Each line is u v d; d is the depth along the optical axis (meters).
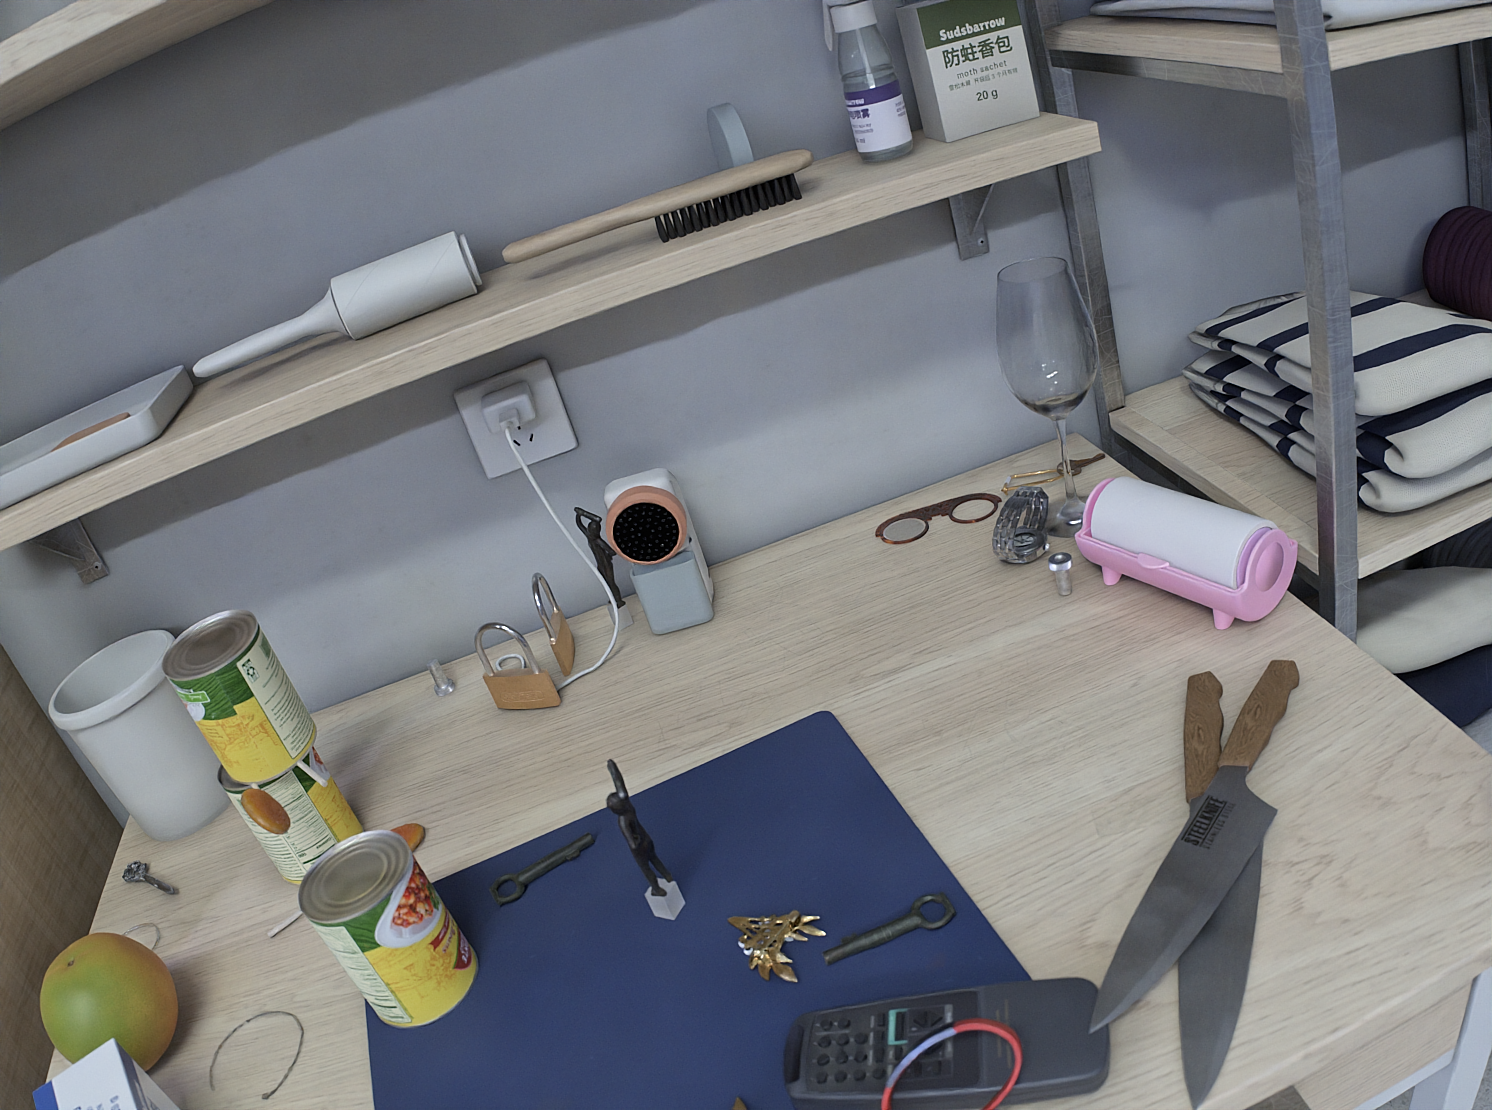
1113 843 0.651
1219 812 0.625
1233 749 0.663
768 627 0.958
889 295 1.012
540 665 1.004
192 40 0.775
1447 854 0.563
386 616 1.024
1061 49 0.892
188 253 0.845
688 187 0.806
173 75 0.782
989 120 0.868
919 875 0.667
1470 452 0.762
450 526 1.003
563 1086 0.595
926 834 0.701
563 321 0.782
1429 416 0.781
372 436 0.950
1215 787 0.643
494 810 0.839
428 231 0.890
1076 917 0.612
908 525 1.043
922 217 0.988
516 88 0.859
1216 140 1.021
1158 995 0.551
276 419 0.759
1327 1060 0.504
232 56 0.790
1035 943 0.604
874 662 0.875
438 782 0.889
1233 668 0.751
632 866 0.741
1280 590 0.782
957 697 0.810
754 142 0.924
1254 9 0.684
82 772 1.006
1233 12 0.723
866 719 0.817
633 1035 0.616
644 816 0.782
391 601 1.019
